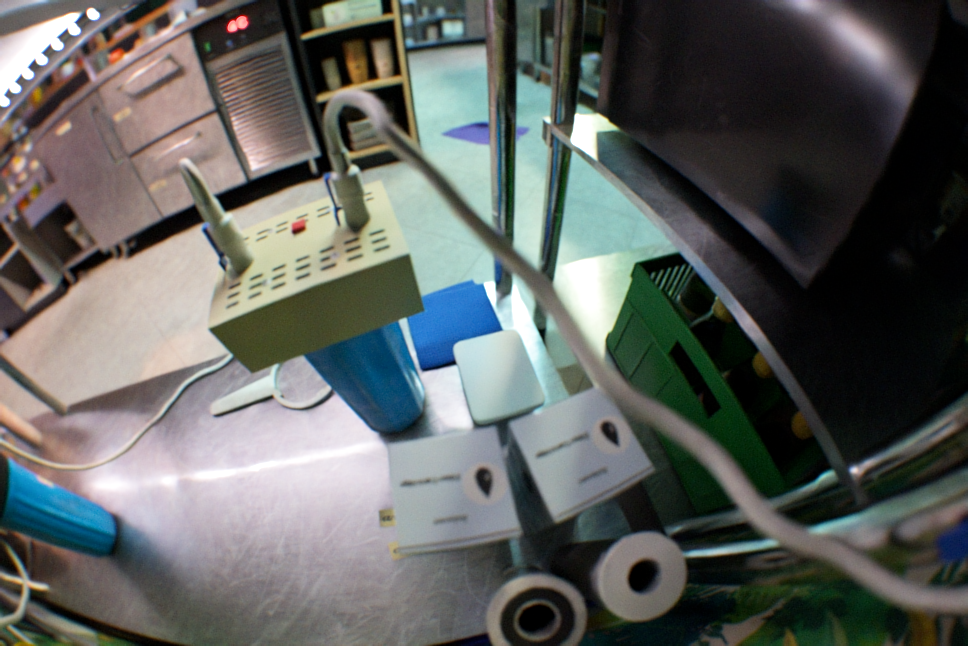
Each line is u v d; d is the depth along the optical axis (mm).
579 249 1018
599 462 204
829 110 134
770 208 220
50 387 686
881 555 52
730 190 257
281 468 448
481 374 483
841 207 154
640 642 204
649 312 430
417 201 1214
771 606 140
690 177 302
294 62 964
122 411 483
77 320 932
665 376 424
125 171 872
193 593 293
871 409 149
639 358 477
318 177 1409
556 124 424
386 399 399
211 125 957
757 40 161
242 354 239
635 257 716
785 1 117
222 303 220
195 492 404
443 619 323
